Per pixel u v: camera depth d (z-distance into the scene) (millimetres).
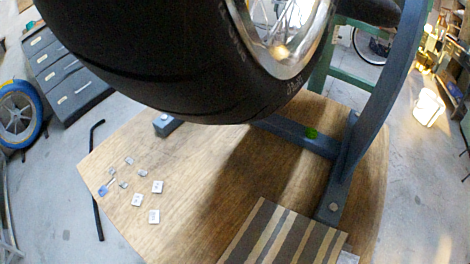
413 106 1396
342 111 472
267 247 248
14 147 794
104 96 1404
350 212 280
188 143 394
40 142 1041
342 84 1559
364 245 234
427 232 583
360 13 417
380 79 257
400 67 162
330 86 1520
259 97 155
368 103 305
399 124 1198
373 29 576
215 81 101
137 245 241
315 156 370
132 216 276
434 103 1009
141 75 81
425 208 688
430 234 567
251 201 306
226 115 146
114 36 55
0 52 504
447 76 1540
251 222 278
